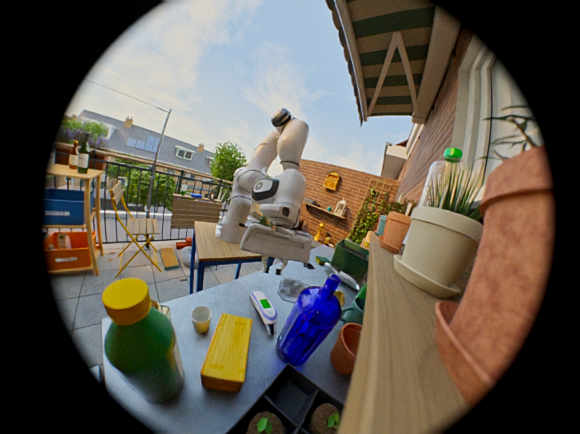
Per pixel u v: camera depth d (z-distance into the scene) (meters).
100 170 0.625
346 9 0.318
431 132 0.662
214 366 0.123
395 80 0.687
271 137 0.581
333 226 2.324
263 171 0.571
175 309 0.215
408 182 1.084
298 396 0.147
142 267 0.918
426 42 0.349
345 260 0.747
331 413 0.107
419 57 0.452
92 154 0.504
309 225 2.572
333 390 0.167
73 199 0.439
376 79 0.740
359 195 2.104
